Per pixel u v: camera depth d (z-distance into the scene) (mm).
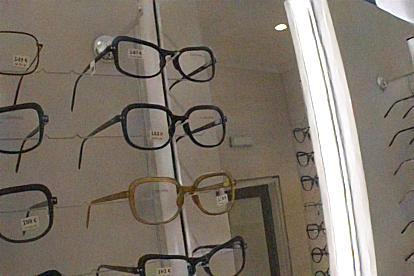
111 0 628
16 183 489
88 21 597
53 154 527
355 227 976
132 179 588
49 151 524
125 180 581
